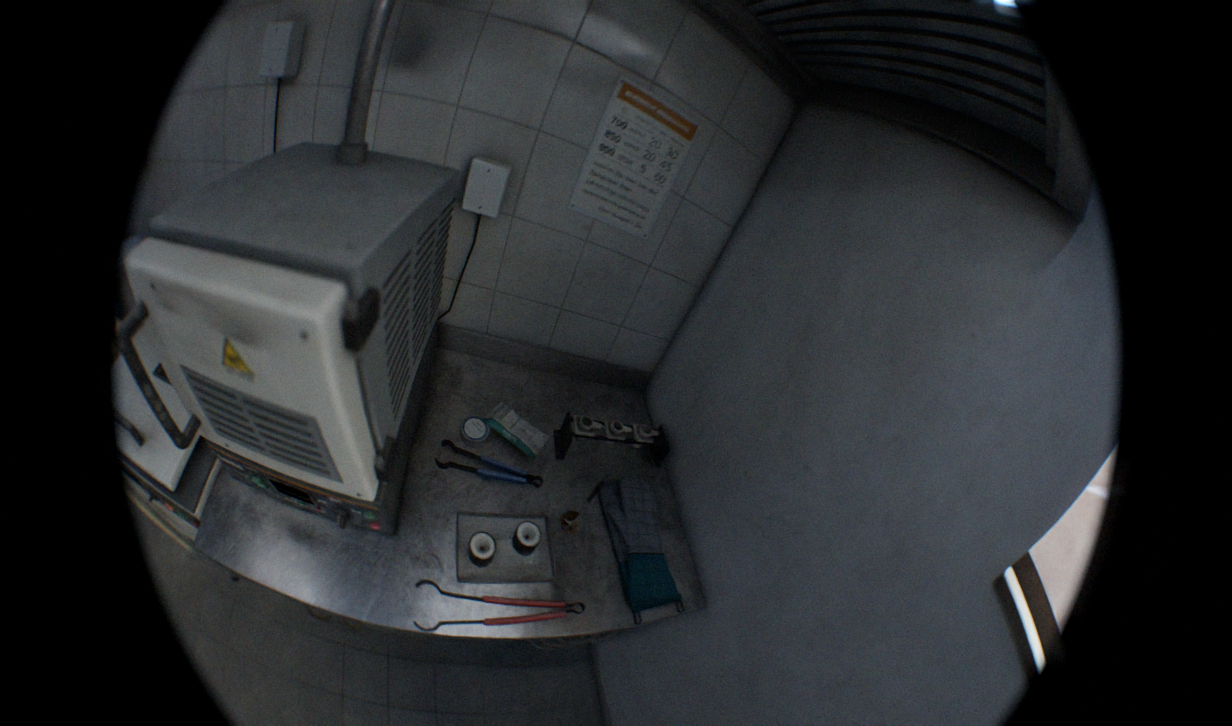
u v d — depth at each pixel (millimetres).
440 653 804
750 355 705
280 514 316
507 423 743
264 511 293
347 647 599
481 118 520
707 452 780
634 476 805
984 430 214
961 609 164
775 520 541
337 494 332
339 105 377
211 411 165
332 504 347
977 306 241
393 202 319
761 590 515
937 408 294
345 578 337
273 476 279
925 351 325
